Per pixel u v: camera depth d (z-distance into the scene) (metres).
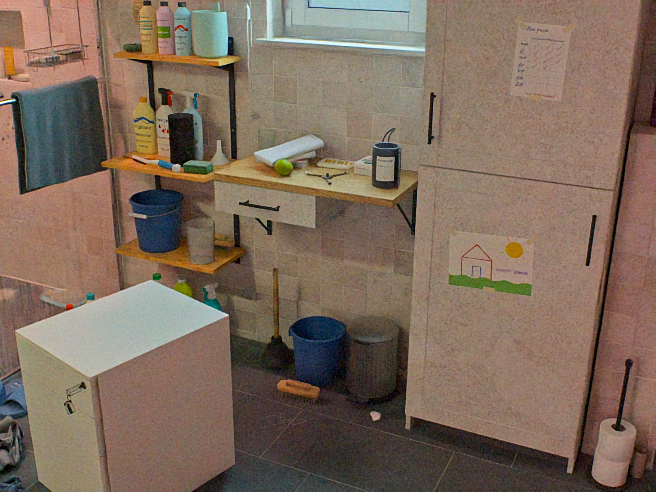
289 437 2.803
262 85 3.042
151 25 3.048
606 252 2.331
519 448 2.721
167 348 2.221
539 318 2.465
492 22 2.231
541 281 2.422
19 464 2.641
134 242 3.378
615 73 2.128
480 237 2.463
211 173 2.999
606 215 2.265
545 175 2.306
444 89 2.358
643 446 2.623
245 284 3.403
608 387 2.609
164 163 3.029
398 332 2.977
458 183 2.434
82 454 2.194
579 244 2.331
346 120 2.934
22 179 2.986
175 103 3.251
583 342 2.424
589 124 2.206
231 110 3.127
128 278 3.702
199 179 2.949
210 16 2.886
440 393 2.719
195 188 3.351
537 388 2.548
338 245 3.129
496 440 2.752
